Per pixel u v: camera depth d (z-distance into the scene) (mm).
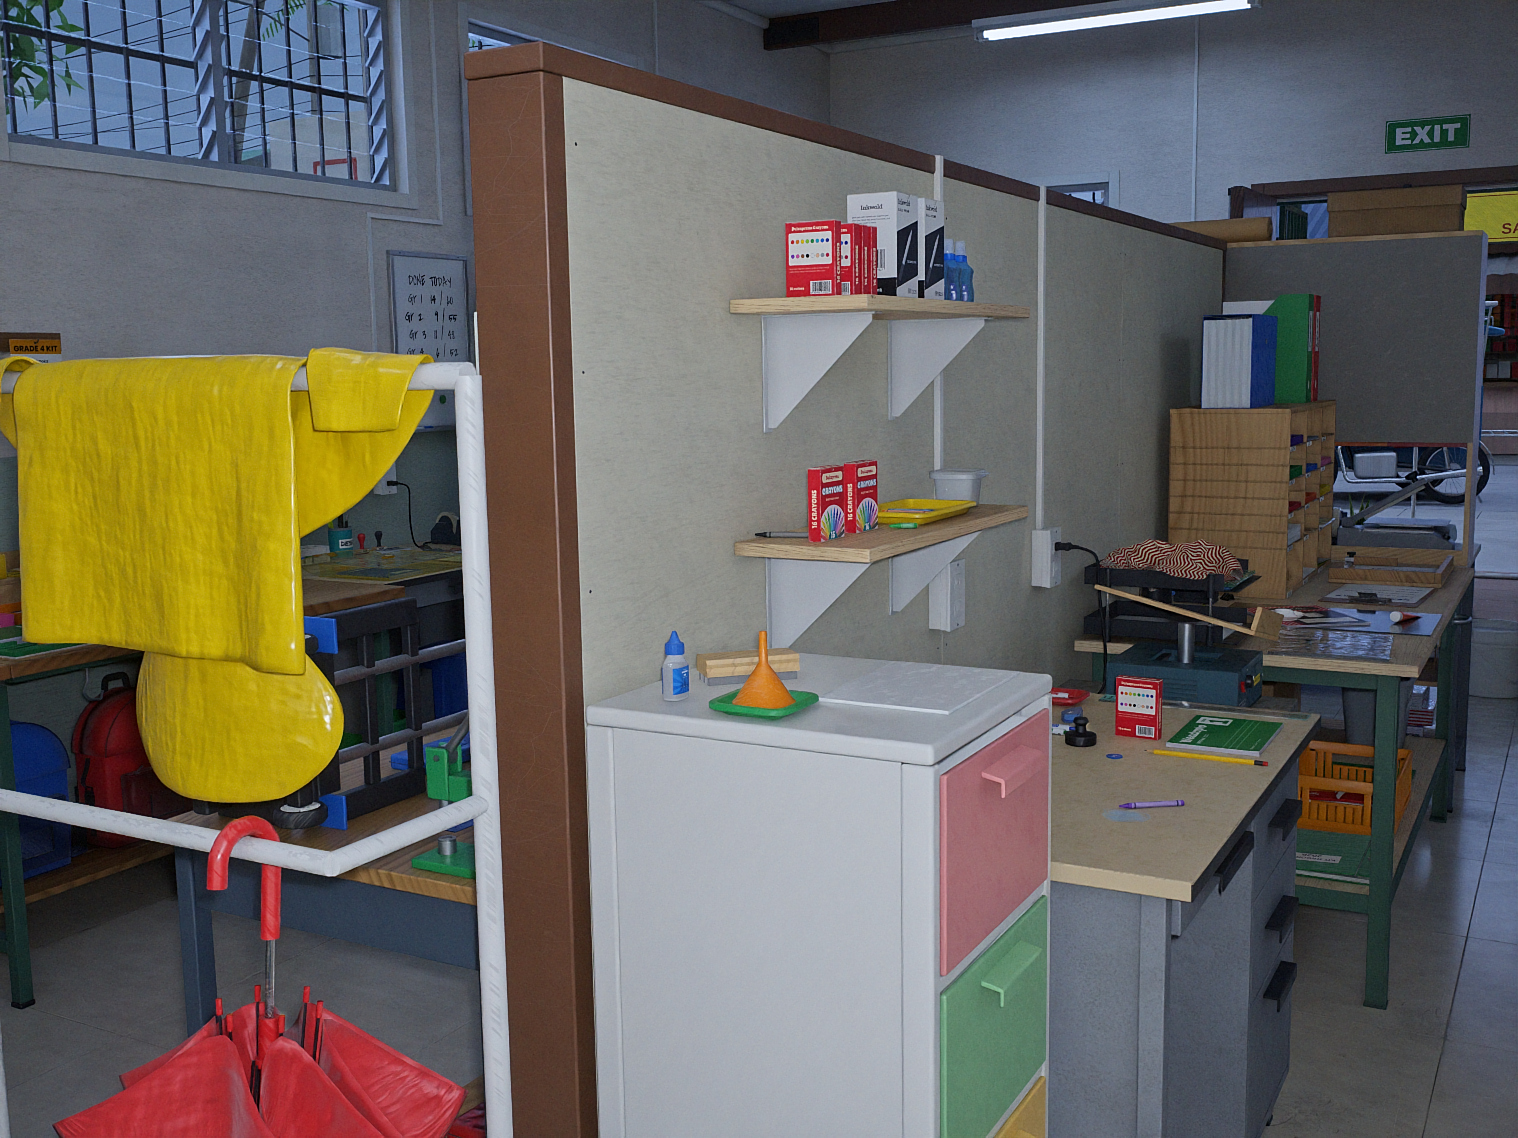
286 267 4698
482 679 1394
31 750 3564
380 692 4192
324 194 4806
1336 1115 2701
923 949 1515
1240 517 3853
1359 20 6640
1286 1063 2649
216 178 4430
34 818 3538
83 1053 3034
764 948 1612
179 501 1527
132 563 1580
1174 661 3007
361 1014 3195
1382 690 3055
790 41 7180
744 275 2001
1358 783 3495
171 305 4327
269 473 1455
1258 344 3866
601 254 1713
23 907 3240
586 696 1731
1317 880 3217
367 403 1394
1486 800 4580
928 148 7677
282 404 1441
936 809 1499
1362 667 3031
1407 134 6601
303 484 1513
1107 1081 1884
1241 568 3238
